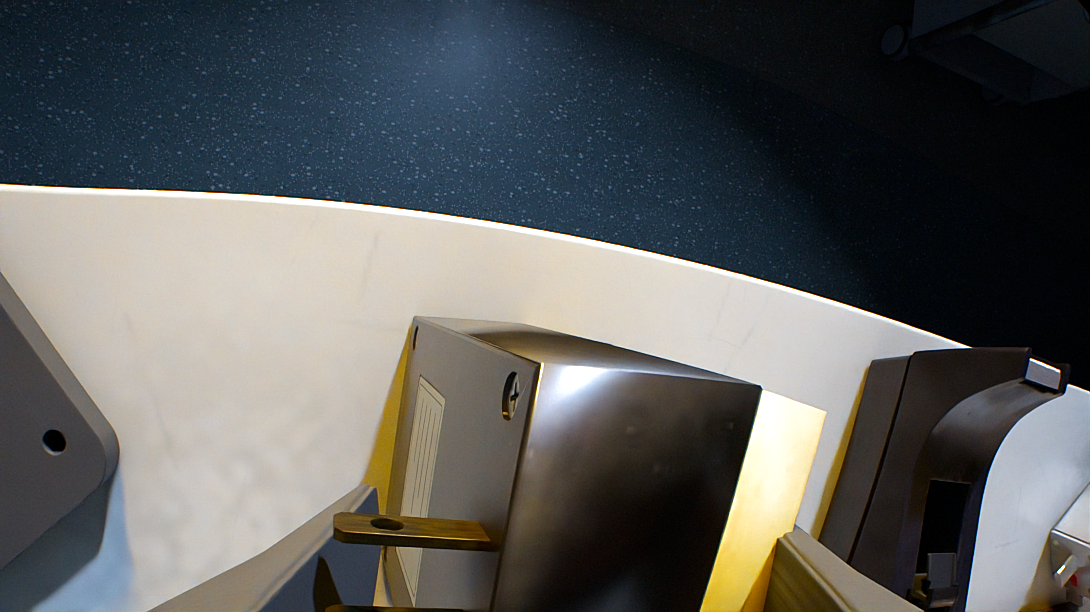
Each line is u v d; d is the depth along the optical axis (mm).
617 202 1027
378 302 141
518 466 67
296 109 832
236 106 803
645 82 962
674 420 69
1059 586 260
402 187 922
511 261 147
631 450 69
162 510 141
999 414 164
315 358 141
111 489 136
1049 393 150
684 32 945
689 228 1079
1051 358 1531
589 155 985
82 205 113
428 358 120
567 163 980
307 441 147
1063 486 256
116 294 122
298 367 141
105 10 696
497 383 75
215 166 826
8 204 108
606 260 153
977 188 1243
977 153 1210
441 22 841
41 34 682
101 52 714
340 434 149
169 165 803
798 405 74
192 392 135
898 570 174
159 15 720
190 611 58
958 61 990
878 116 1104
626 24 916
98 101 736
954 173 1208
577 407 66
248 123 818
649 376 66
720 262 1119
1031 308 1434
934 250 1261
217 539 148
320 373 143
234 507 147
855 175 1136
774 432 74
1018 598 274
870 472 183
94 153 760
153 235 120
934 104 1132
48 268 115
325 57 814
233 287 130
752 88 1014
